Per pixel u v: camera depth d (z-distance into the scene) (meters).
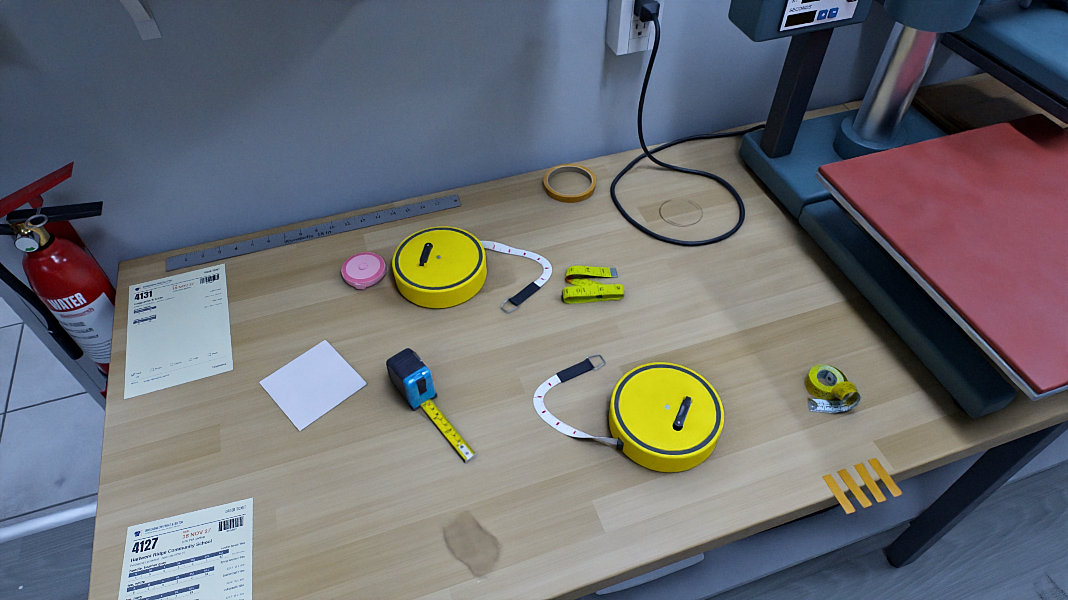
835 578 1.517
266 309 0.998
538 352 0.944
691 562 1.309
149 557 0.758
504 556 0.758
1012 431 0.860
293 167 1.070
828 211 1.061
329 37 0.941
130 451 0.846
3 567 1.541
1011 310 0.785
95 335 1.040
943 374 0.880
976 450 0.867
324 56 0.958
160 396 0.899
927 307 0.930
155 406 0.889
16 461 1.717
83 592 1.504
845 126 1.125
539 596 0.729
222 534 0.775
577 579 0.741
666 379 0.867
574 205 1.148
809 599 1.488
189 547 0.765
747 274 1.041
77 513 1.621
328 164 1.087
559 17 1.034
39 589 1.509
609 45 1.079
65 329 1.137
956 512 1.295
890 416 0.874
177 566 0.752
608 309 0.996
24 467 1.705
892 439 0.852
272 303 1.006
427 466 0.831
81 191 0.985
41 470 1.700
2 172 0.928
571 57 1.091
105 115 0.919
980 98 1.316
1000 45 0.985
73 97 0.889
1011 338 0.758
